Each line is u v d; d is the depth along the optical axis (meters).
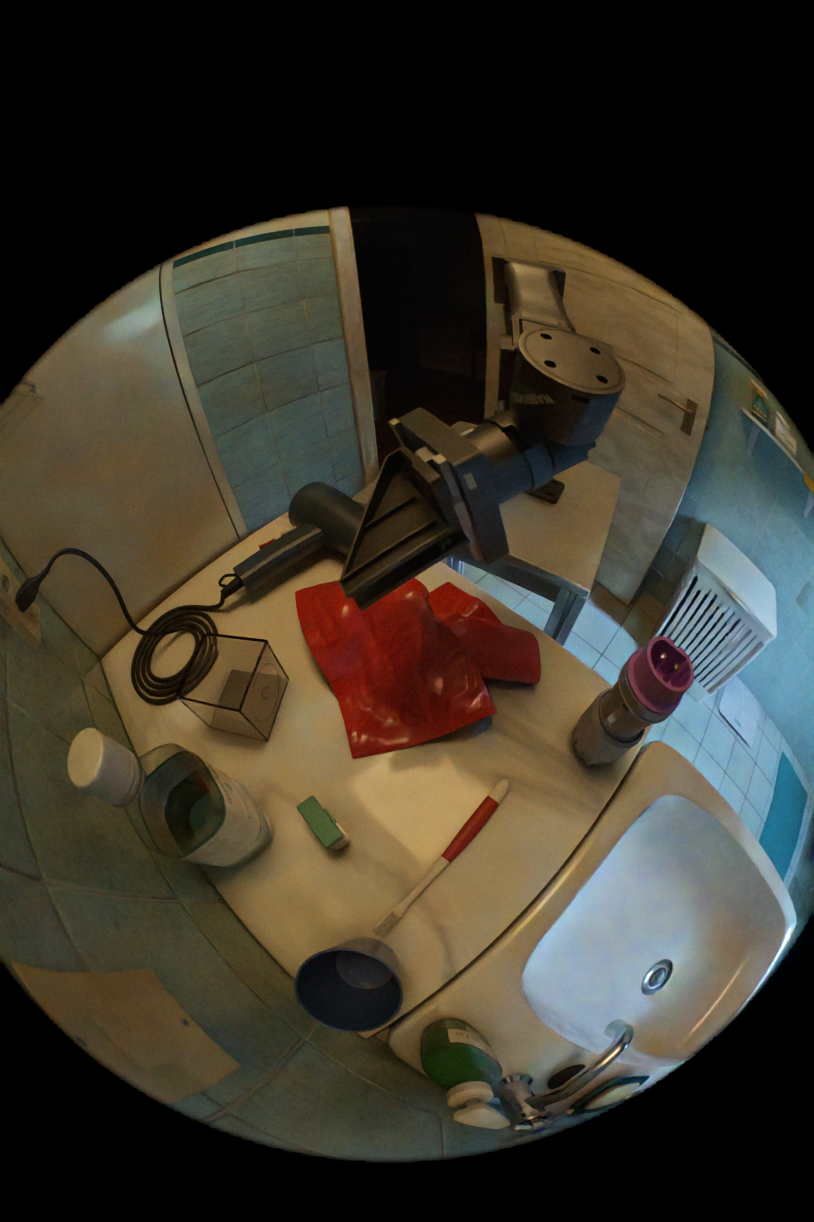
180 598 0.501
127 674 0.443
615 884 0.392
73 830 0.168
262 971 0.241
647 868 0.394
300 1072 0.127
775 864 0.760
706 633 1.061
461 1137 0.072
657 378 0.618
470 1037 0.192
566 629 0.522
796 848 0.738
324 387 0.726
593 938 0.361
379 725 0.382
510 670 0.374
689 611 1.027
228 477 0.746
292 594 0.481
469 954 0.273
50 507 0.262
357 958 0.274
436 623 0.348
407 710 0.378
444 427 0.179
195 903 0.255
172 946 0.172
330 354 0.651
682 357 0.437
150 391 0.267
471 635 0.375
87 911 0.122
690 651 1.125
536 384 0.133
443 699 0.353
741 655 0.896
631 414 0.837
